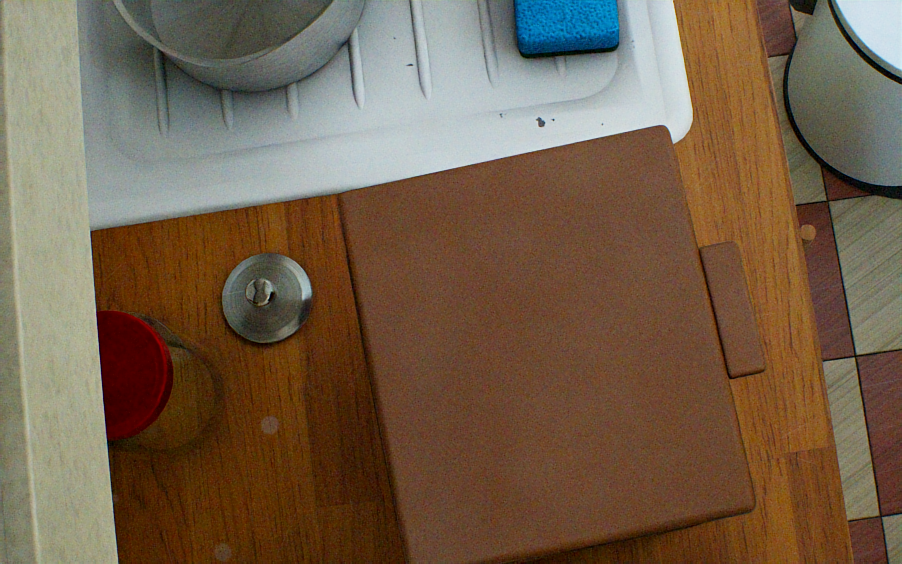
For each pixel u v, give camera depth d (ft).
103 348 2.788
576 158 2.499
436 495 2.417
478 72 3.230
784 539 2.956
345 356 3.128
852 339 5.936
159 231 3.227
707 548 2.970
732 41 3.167
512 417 2.428
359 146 3.205
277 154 3.223
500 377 2.442
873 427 5.854
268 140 3.253
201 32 3.296
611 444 2.402
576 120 3.163
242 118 3.270
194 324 3.178
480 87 3.223
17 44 1.192
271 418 3.120
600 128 3.154
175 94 3.299
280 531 3.072
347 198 2.530
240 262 3.193
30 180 1.184
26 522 1.088
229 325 3.169
